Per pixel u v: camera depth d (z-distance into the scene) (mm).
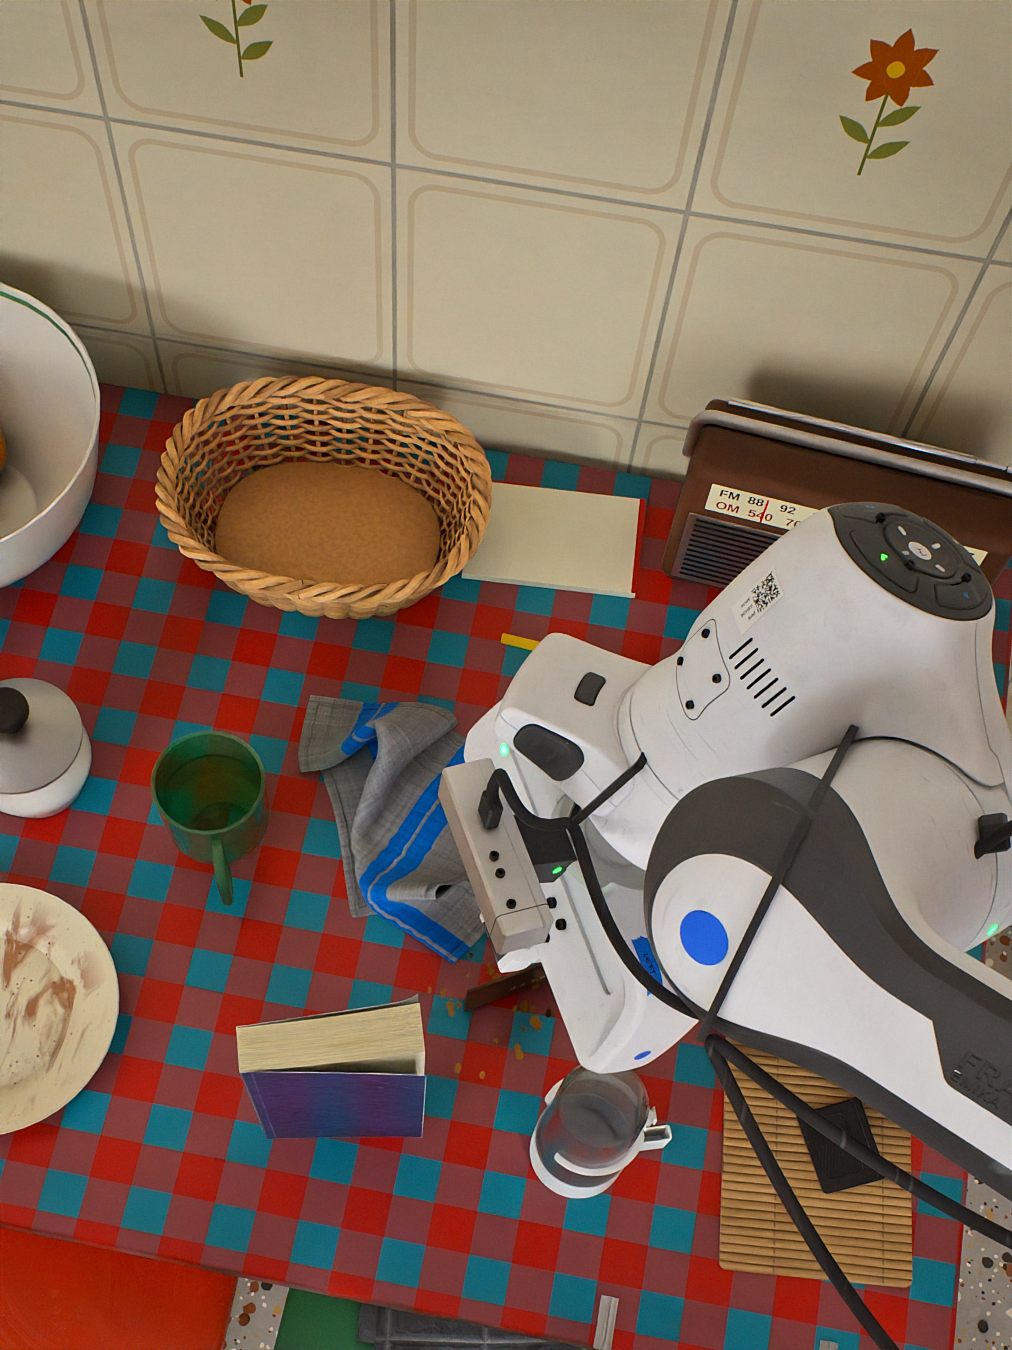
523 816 632
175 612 1147
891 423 1098
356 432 1164
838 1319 977
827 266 976
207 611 1148
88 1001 1029
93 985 1032
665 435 1158
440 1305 978
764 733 574
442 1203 1000
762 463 1033
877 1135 1014
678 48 854
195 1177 1005
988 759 543
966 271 958
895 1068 488
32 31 930
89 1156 1009
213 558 1081
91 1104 1021
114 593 1152
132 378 1222
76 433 1145
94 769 1103
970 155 880
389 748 1055
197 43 914
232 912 1067
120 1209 997
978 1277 1732
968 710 539
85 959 1038
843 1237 992
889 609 523
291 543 1162
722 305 1025
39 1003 1038
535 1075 1029
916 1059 481
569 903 712
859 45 830
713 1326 975
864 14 813
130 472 1188
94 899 1070
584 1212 999
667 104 889
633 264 1007
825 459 1035
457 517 1135
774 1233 992
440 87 909
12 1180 1003
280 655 1135
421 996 1048
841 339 1032
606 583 1150
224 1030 1038
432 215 1002
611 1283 984
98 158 1014
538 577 1151
